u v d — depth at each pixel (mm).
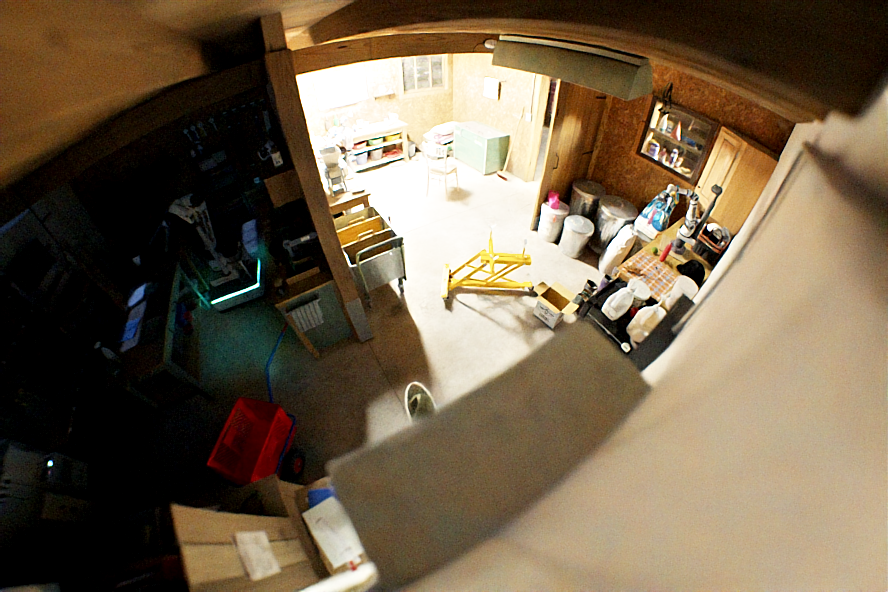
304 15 1133
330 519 1005
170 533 753
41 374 1304
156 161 3193
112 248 3346
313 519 997
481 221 4001
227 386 2324
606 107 2898
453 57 4821
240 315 2929
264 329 2801
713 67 400
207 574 387
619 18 298
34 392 1184
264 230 2570
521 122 4272
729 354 194
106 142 1267
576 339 542
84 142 1131
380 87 4515
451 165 4200
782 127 1285
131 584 303
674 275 2003
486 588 144
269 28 878
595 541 119
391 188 4726
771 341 126
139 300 2010
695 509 74
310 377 2440
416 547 310
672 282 1949
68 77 129
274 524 853
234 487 1694
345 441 2055
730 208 1742
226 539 550
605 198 3230
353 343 2696
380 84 4570
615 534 110
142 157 2995
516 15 451
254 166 4313
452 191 4597
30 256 1406
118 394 2071
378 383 2414
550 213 3356
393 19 819
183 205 2018
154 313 1938
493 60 1985
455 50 2459
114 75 220
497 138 4539
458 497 361
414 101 5128
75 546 576
